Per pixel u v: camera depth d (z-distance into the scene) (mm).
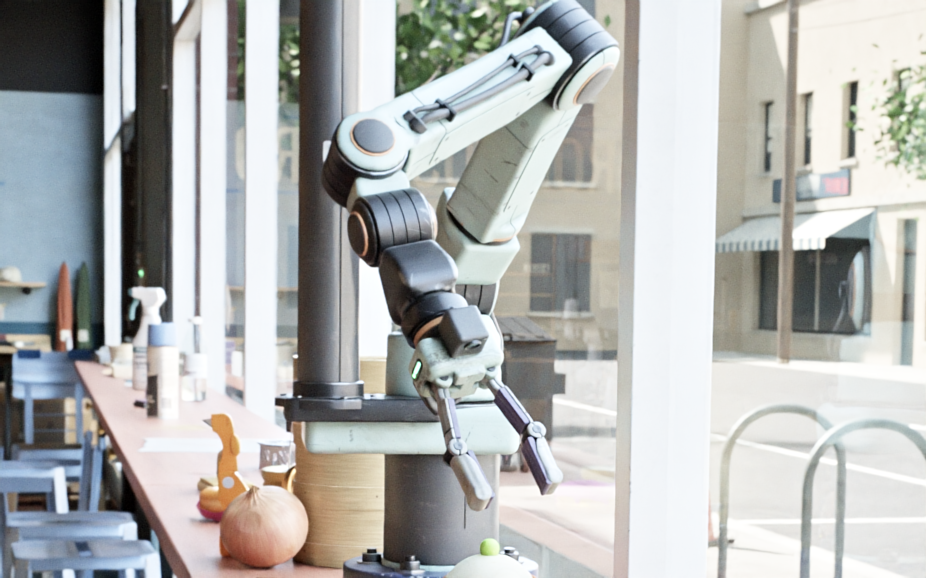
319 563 2062
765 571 10039
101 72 14953
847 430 8067
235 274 7756
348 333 1668
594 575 9779
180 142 7606
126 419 4274
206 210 6385
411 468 1709
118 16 13344
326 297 1658
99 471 7880
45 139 14892
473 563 1507
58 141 14918
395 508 1723
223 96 6365
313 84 1644
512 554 1762
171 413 4321
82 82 14924
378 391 2033
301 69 1653
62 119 14911
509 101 1436
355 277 1671
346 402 1652
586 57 1474
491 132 1571
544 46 1470
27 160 14872
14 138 14833
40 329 15012
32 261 14950
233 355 7784
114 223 13463
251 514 2016
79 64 14906
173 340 4313
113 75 13371
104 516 5222
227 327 7767
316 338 1662
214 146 6373
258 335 5080
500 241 1664
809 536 8067
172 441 3681
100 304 15111
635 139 1793
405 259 1315
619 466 1848
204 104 6352
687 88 1796
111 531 5010
